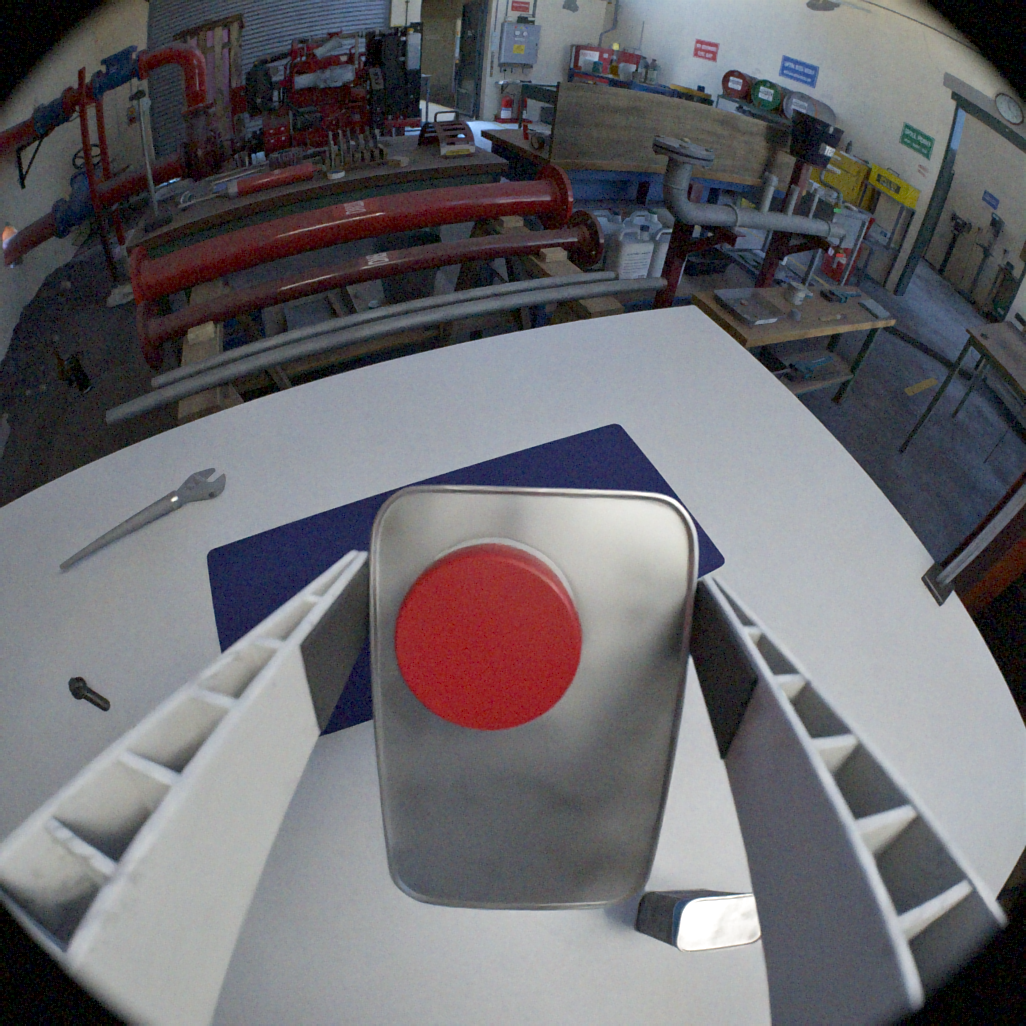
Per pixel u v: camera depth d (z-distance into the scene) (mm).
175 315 874
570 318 1104
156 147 3943
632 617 101
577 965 312
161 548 542
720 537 622
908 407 2273
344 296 1947
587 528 101
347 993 270
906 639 537
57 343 2127
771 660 74
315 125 2510
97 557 518
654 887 364
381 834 385
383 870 362
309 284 979
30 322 2158
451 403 733
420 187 1346
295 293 977
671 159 1178
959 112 1747
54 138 2040
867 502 688
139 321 799
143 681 435
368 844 377
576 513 101
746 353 901
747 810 60
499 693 82
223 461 636
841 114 2956
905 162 2644
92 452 1610
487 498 101
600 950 322
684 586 101
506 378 778
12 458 1546
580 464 675
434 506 101
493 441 692
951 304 3964
